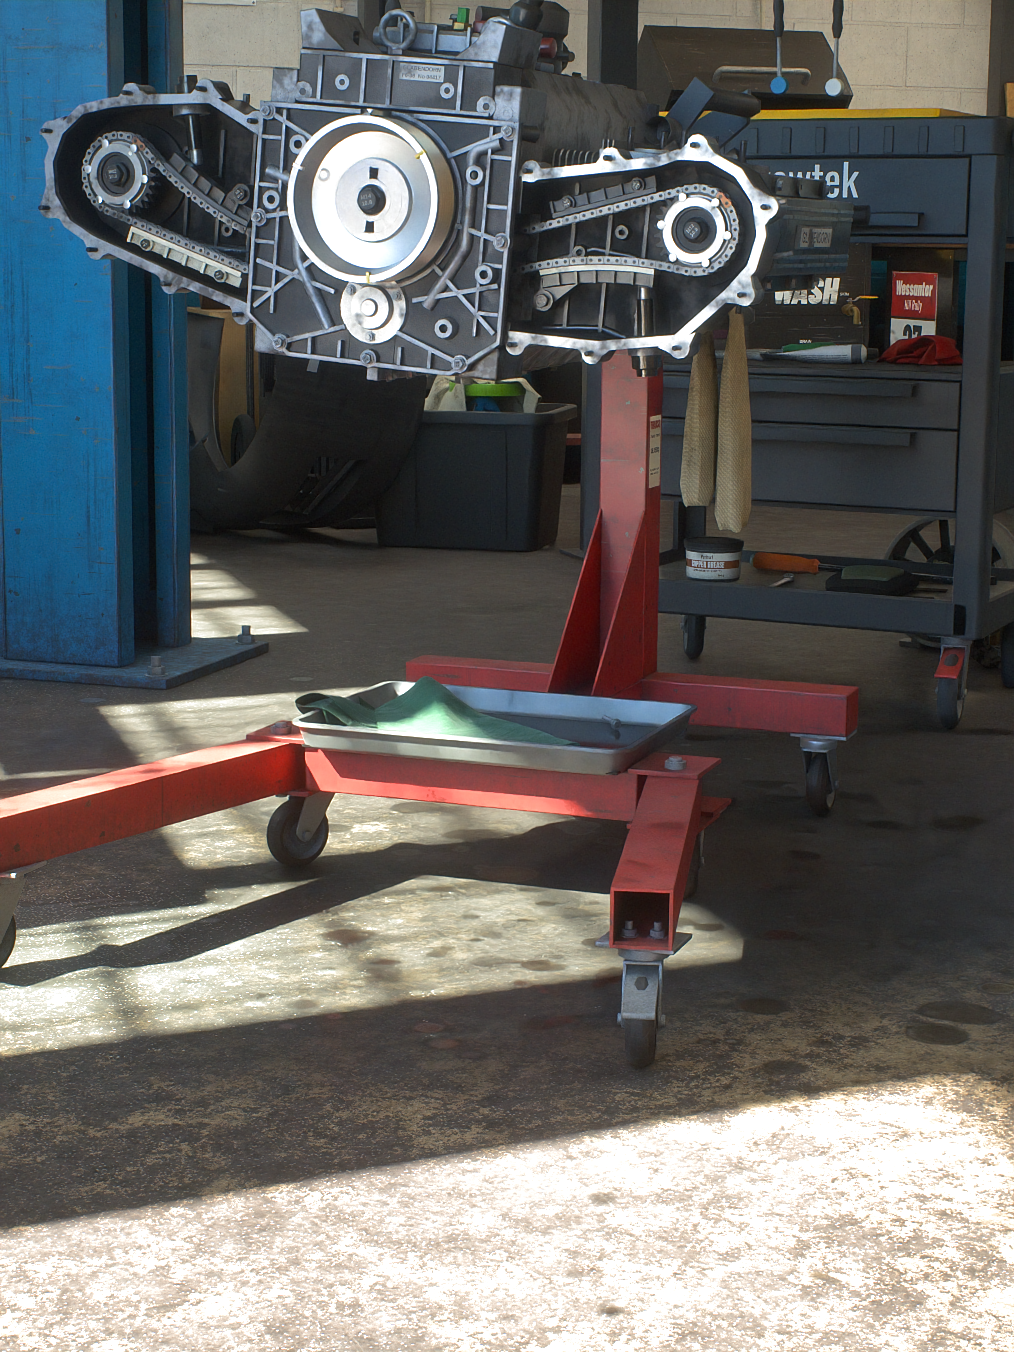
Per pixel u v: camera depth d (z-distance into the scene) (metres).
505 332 2.532
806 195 2.766
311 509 6.339
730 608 4.137
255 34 8.109
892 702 4.233
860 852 3.187
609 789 2.838
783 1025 2.479
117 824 2.725
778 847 3.209
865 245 8.006
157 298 4.497
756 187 2.418
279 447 5.948
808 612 4.074
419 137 2.492
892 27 8.777
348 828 3.290
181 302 4.521
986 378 3.876
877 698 4.269
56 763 3.678
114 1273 1.871
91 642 4.391
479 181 2.497
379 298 2.555
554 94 2.622
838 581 4.133
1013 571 4.361
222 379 7.662
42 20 4.220
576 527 6.775
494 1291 1.845
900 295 7.971
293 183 2.523
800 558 4.418
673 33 8.108
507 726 2.996
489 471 6.193
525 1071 2.335
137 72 4.494
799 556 4.542
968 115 4.147
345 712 3.024
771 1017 2.505
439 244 2.522
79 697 4.206
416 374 2.665
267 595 5.429
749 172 2.452
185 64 8.060
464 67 2.500
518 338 2.528
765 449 4.064
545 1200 2.021
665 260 2.524
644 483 3.375
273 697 4.224
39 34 4.226
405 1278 1.867
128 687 4.304
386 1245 1.928
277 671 4.477
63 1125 2.181
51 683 4.336
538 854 3.161
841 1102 2.259
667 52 8.022
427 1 8.231
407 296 2.558
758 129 3.984
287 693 4.262
